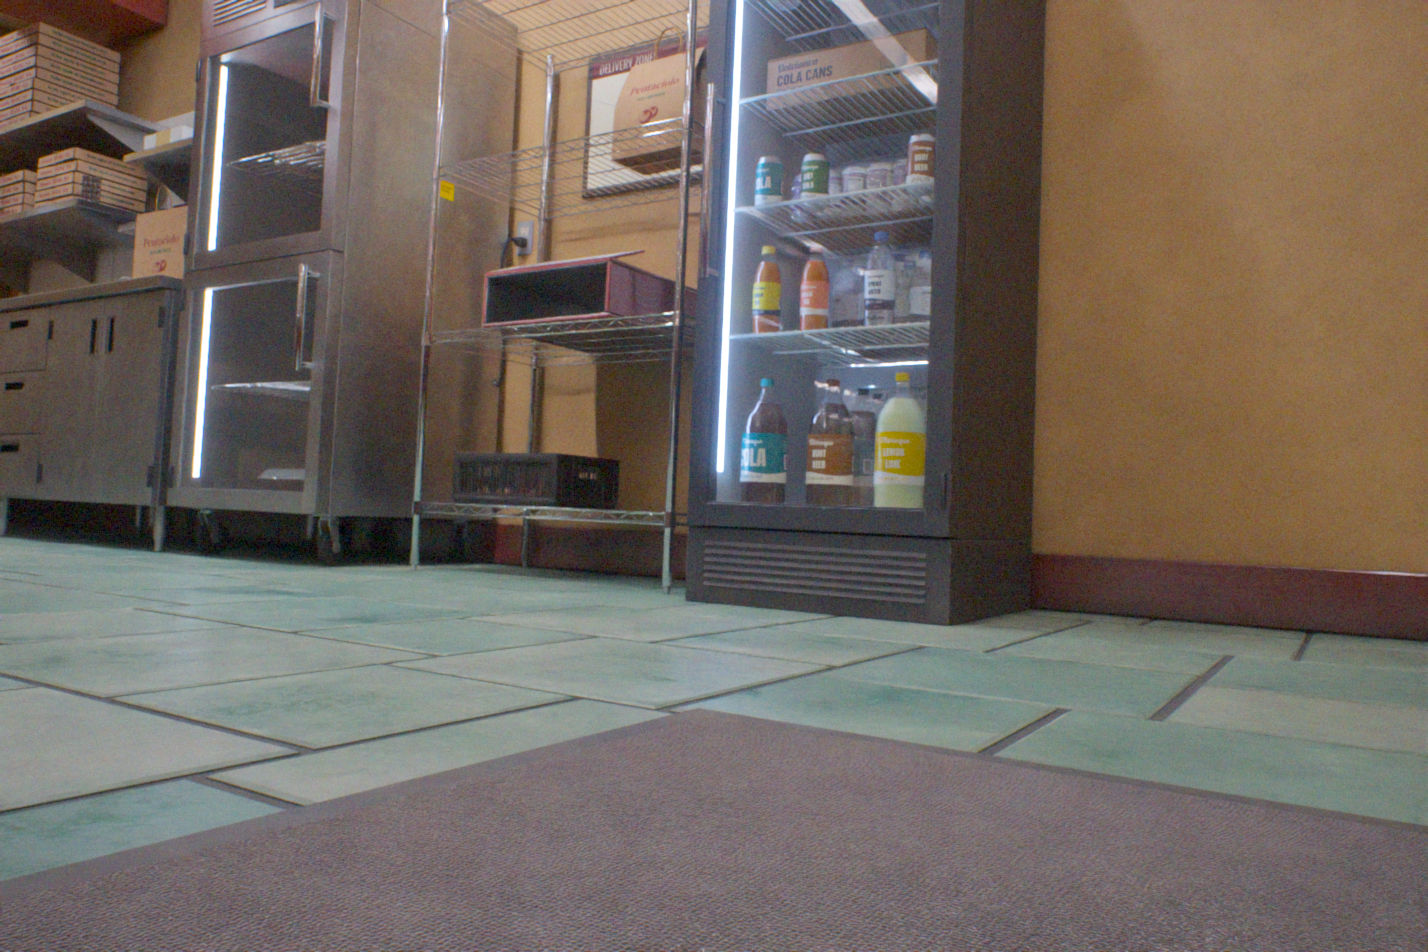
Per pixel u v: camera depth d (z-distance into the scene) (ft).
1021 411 7.999
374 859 1.801
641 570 10.430
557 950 1.462
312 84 9.626
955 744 3.042
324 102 9.714
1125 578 7.984
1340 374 7.341
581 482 9.686
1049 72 8.597
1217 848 2.075
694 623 6.124
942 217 6.795
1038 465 8.425
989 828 2.145
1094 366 8.243
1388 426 7.167
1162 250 8.031
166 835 1.936
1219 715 3.736
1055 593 8.256
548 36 11.656
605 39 11.203
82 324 11.902
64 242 16.210
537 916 1.581
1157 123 8.115
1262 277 7.647
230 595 6.622
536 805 2.171
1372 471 7.199
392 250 10.226
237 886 1.650
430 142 10.632
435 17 10.676
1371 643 6.678
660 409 10.477
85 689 3.326
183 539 14.320
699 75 9.451
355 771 2.451
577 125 11.333
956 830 2.121
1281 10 7.702
